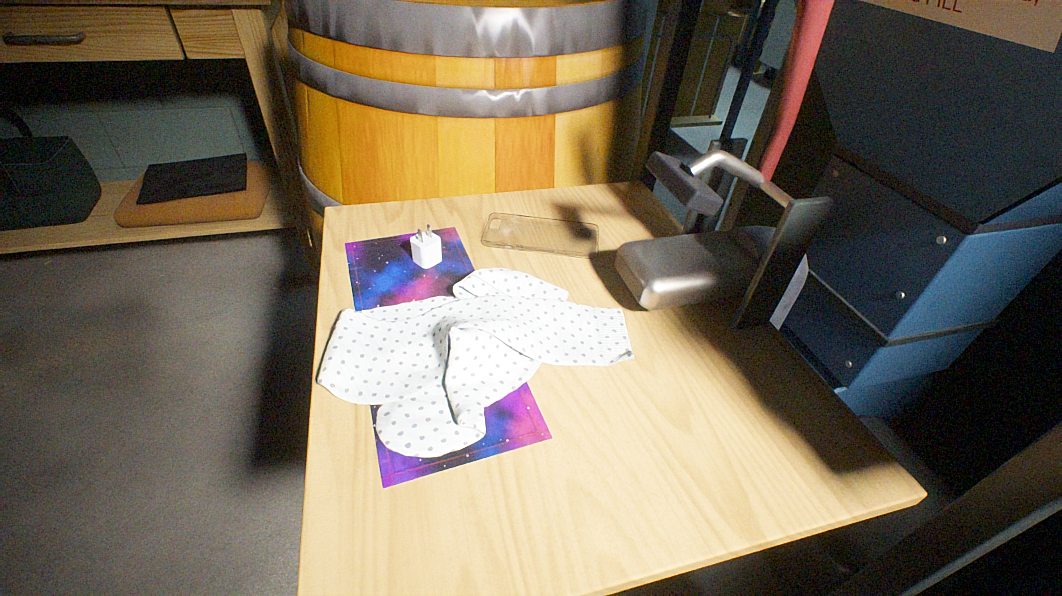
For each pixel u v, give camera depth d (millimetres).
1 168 1317
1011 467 312
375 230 585
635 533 329
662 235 611
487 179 700
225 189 1511
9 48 1043
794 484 363
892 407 698
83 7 1031
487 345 412
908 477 372
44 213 1406
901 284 508
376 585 297
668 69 631
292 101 1659
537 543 321
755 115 3080
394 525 325
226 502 1064
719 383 433
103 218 1503
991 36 348
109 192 1618
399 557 310
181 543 996
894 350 550
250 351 1391
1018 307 706
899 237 504
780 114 406
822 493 358
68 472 1095
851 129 527
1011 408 731
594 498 346
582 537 325
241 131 1775
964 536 345
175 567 962
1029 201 388
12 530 997
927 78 412
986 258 472
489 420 389
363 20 608
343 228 584
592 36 654
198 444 1164
